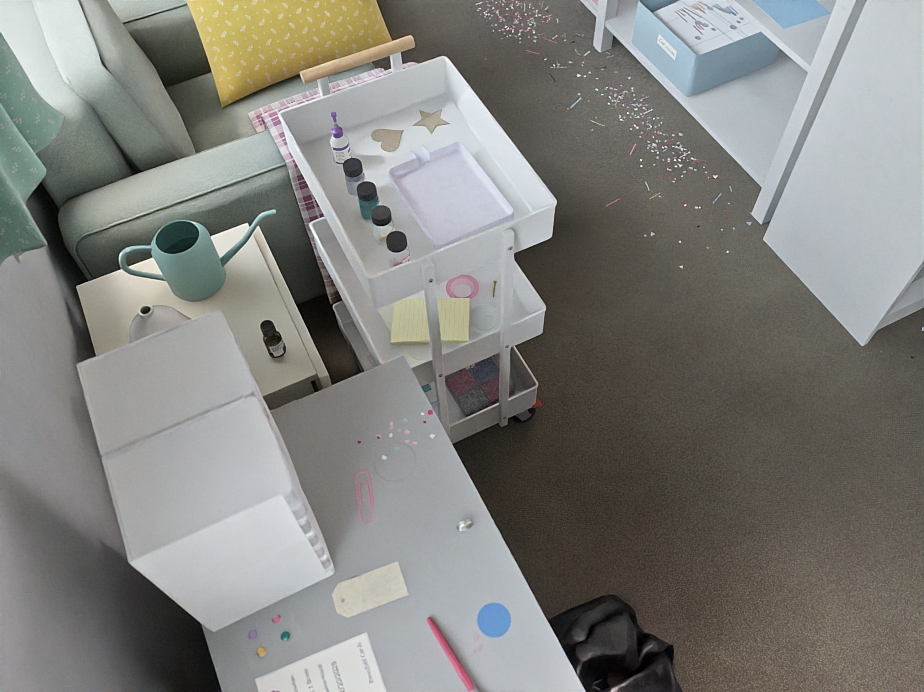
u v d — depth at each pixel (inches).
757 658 64.17
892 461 73.09
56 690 30.24
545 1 112.03
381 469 43.24
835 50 69.85
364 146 58.00
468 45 107.20
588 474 73.17
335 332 82.45
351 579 40.01
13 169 45.74
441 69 59.08
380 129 58.81
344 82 77.48
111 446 32.59
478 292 64.76
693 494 71.86
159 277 57.58
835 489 71.77
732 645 64.76
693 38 92.61
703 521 70.47
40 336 48.77
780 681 63.20
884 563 68.05
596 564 68.64
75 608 35.63
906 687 62.72
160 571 31.45
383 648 38.19
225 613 37.66
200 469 31.93
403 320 62.75
